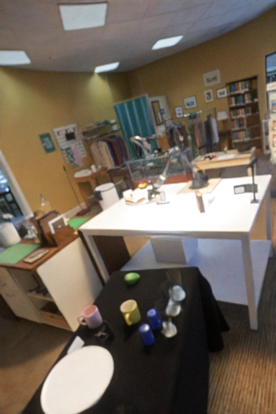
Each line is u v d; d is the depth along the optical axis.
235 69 6.142
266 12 5.472
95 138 6.280
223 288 2.081
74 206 5.729
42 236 2.169
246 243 1.548
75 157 5.574
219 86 6.487
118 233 2.034
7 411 1.825
